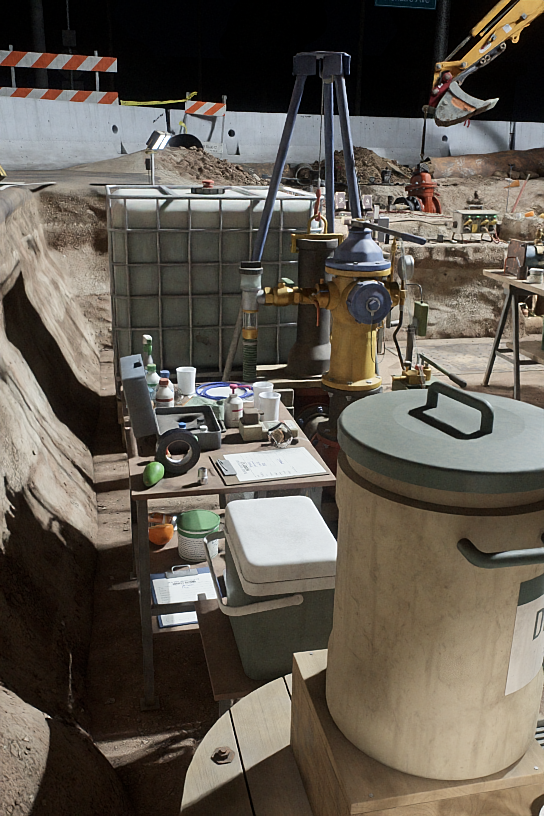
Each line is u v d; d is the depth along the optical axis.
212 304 4.366
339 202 6.392
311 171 10.773
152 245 4.190
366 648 1.033
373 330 3.410
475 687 0.990
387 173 11.319
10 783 1.762
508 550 0.922
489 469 0.888
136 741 2.301
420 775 1.034
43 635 2.507
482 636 0.965
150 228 4.159
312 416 4.090
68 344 5.576
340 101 3.665
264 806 1.225
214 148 11.510
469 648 0.969
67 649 2.577
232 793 1.248
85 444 4.351
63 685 2.388
